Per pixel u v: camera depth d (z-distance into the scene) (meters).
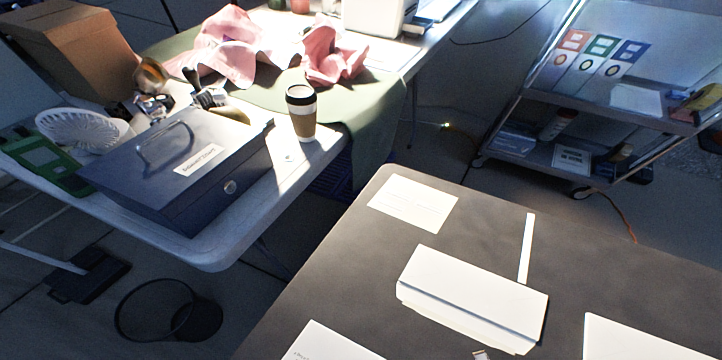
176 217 0.364
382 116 0.642
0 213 1.322
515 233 0.474
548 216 0.497
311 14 0.925
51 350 0.990
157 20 2.647
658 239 1.347
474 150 1.688
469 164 1.616
